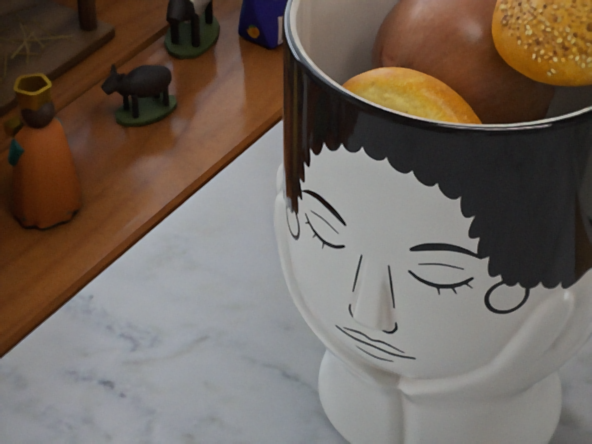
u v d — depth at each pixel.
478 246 0.535
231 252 0.770
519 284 0.550
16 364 0.708
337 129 0.529
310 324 0.609
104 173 0.961
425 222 0.532
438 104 0.525
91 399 0.691
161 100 1.015
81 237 0.913
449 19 0.571
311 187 0.560
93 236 0.913
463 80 0.568
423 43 0.572
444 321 0.560
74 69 1.050
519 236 0.534
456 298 0.552
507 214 0.527
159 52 1.067
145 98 1.017
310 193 0.562
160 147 0.982
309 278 0.590
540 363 0.584
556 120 0.508
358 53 0.628
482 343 0.567
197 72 1.048
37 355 0.713
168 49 1.063
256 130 0.998
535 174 0.517
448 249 0.537
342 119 0.524
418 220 0.532
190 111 1.013
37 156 0.887
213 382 0.700
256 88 1.034
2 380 0.700
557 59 0.526
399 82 0.530
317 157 0.547
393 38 0.585
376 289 0.558
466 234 0.532
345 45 0.620
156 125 1.000
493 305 0.555
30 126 0.882
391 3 0.621
